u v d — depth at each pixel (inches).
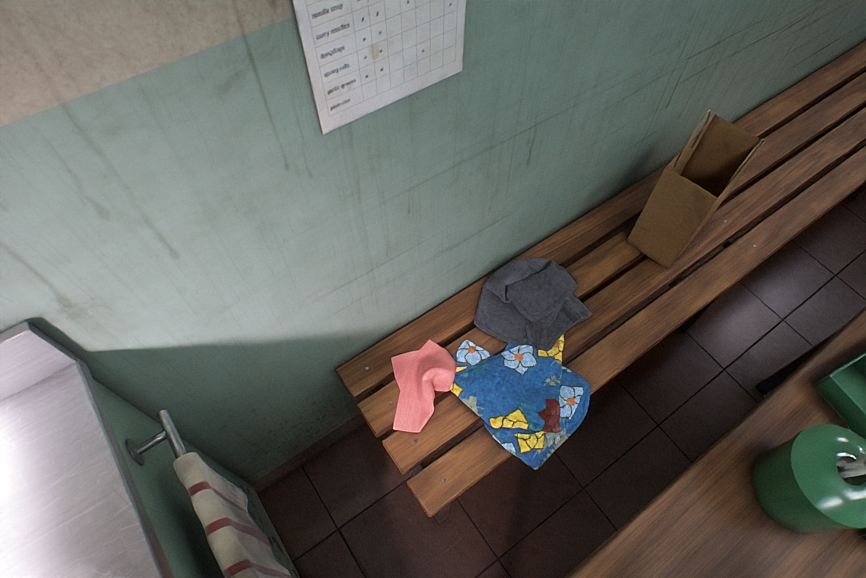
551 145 39.68
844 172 57.09
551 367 44.37
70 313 24.14
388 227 34.64
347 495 56.39
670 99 46.45
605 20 32.40
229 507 28.02
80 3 15.96
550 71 32.84
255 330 34.02
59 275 22.35
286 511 55.46
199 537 29.39
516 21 27.82
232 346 33.76
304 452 55.43
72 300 23.69
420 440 41.81
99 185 20.52
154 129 20.23
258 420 43.59
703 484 29.05
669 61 41.23
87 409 24.46
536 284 47.15
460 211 38.70
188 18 18.08
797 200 54.96
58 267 22.05
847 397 30.11
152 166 21.30
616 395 62.56
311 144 25.54
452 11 24.54
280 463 53.59
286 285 32.54
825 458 25.10
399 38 23.86
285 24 20.34
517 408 41.48
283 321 35.21
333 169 27.69
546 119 36.62
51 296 22.87
